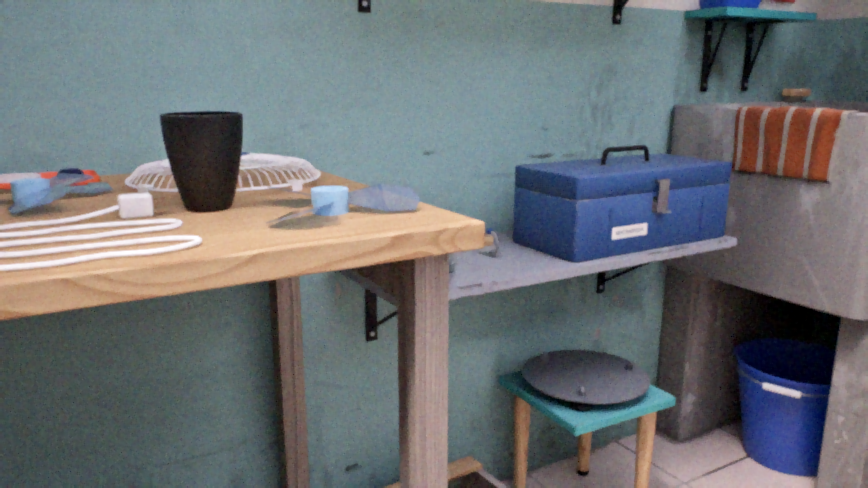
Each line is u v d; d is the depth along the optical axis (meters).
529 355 1.637
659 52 1.646
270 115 1.207
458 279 1.163
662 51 1.650
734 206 1.572
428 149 1.381
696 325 1.787
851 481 1.457
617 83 1.599
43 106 1.032
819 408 1.619
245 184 0.996
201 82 1.138
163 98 1.114
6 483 1.115
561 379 1.478
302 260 0.647
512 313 1.583
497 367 1.594
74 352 1.126
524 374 1.503
